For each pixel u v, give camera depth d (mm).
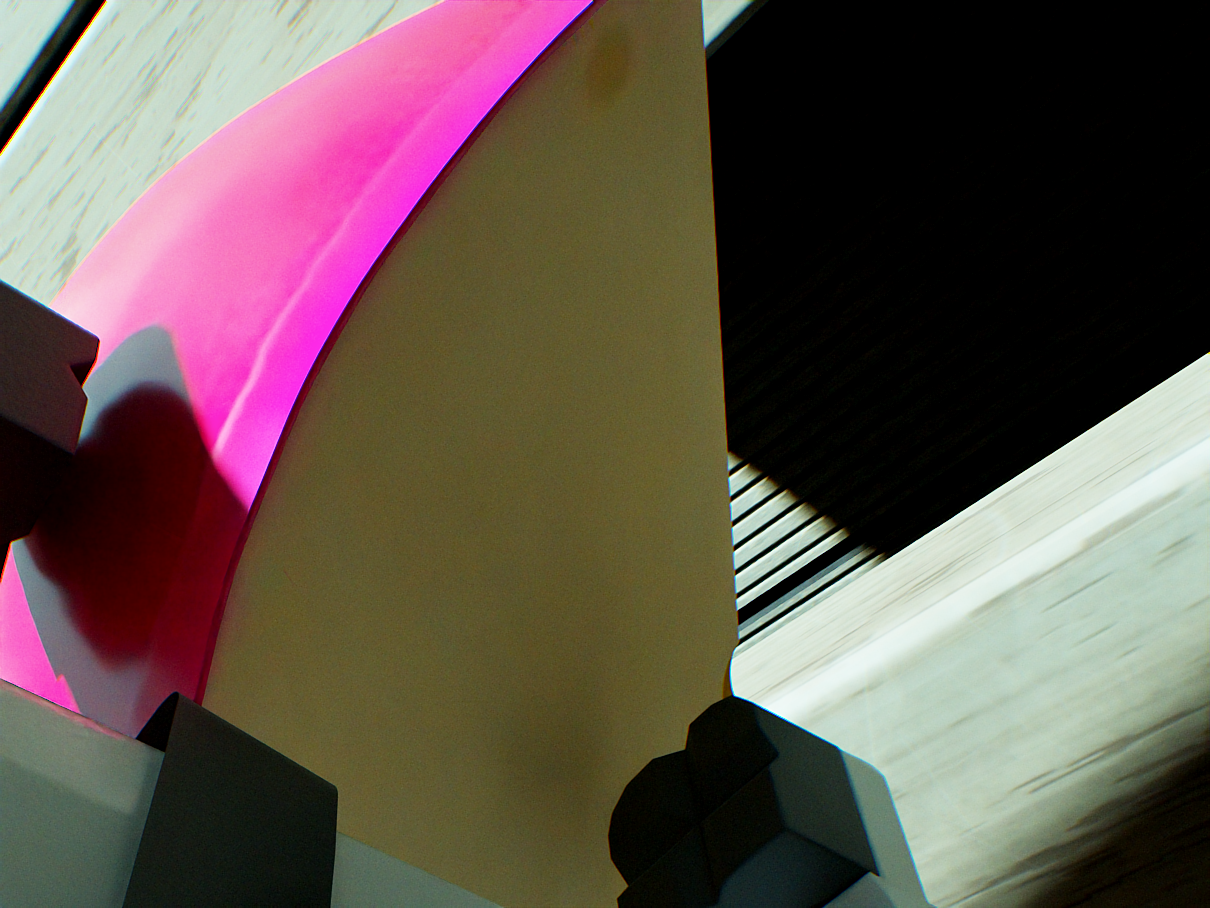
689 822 126
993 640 173
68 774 61
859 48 784
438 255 96
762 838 115
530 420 109
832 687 184
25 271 528
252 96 466
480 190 97
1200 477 156
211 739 67
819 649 190
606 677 130
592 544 121
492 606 114
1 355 93
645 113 106
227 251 102
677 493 127
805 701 186
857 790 123
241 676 97
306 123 104
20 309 97
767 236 850
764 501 934
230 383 96
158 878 58
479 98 96
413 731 112
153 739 74
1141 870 181
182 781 63
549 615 120
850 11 777
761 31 796
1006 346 836
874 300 848
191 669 95
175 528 97
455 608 111
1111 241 791
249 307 98
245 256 100
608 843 140
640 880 126
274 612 97
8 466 92
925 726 181
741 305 877
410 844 117
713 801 124
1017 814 183
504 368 105
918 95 786
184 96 474
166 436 99
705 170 114
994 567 170
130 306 108
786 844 114
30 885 57
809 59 795
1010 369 842
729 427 916
